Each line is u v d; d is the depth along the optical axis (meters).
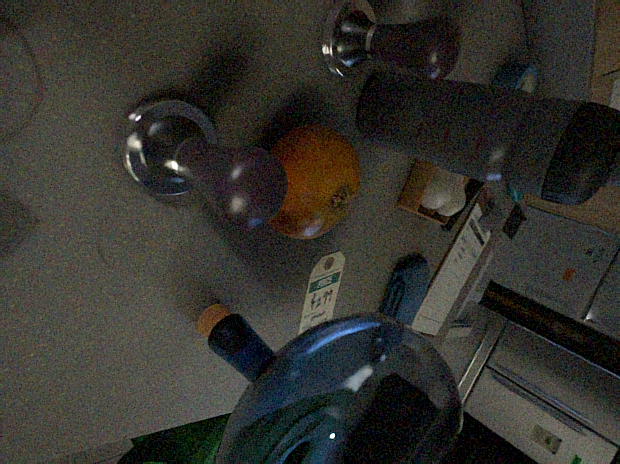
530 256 3.265
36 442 0.243
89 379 0.254
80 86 0.185
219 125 0.250
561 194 0.253
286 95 0.281
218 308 0.308
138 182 0.217
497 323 3.255
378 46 0.269
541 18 0.527
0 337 0.203
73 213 0.205
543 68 0.632
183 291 0.283
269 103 0.272
